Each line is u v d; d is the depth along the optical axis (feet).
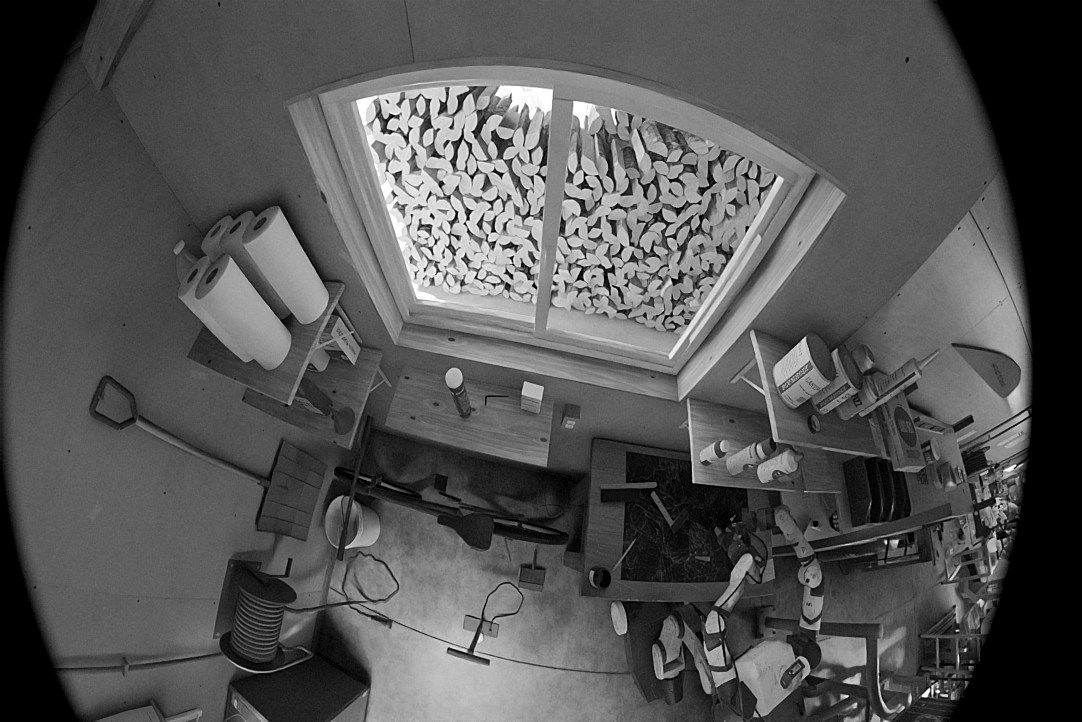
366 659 4.847
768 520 2.844
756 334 1.847
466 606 5.566
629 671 4.817
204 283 1.336
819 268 1.250
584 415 3.807
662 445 4.137
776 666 1.806
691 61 0.813
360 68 1.055
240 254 1.655
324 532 5.391
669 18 0.715
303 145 1.412
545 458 3.200
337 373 3.330
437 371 3.675
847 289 1.232
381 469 6.892
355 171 1.898
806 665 1.491
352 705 3.661
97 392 0.971
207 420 2.553
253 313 1.695
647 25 0.768
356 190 2.031
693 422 2.774
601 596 3.294
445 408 3.460
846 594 4.499
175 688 1.324
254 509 3.417
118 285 1.168
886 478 2.060
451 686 4.749
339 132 1.616
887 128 0.482
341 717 3.255
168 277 1.786
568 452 5.214
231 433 2.987
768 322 1.770
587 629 5.318
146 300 1.539
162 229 1.587
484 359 3.263
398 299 3.144
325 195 1.759
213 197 1.719
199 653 1.890
